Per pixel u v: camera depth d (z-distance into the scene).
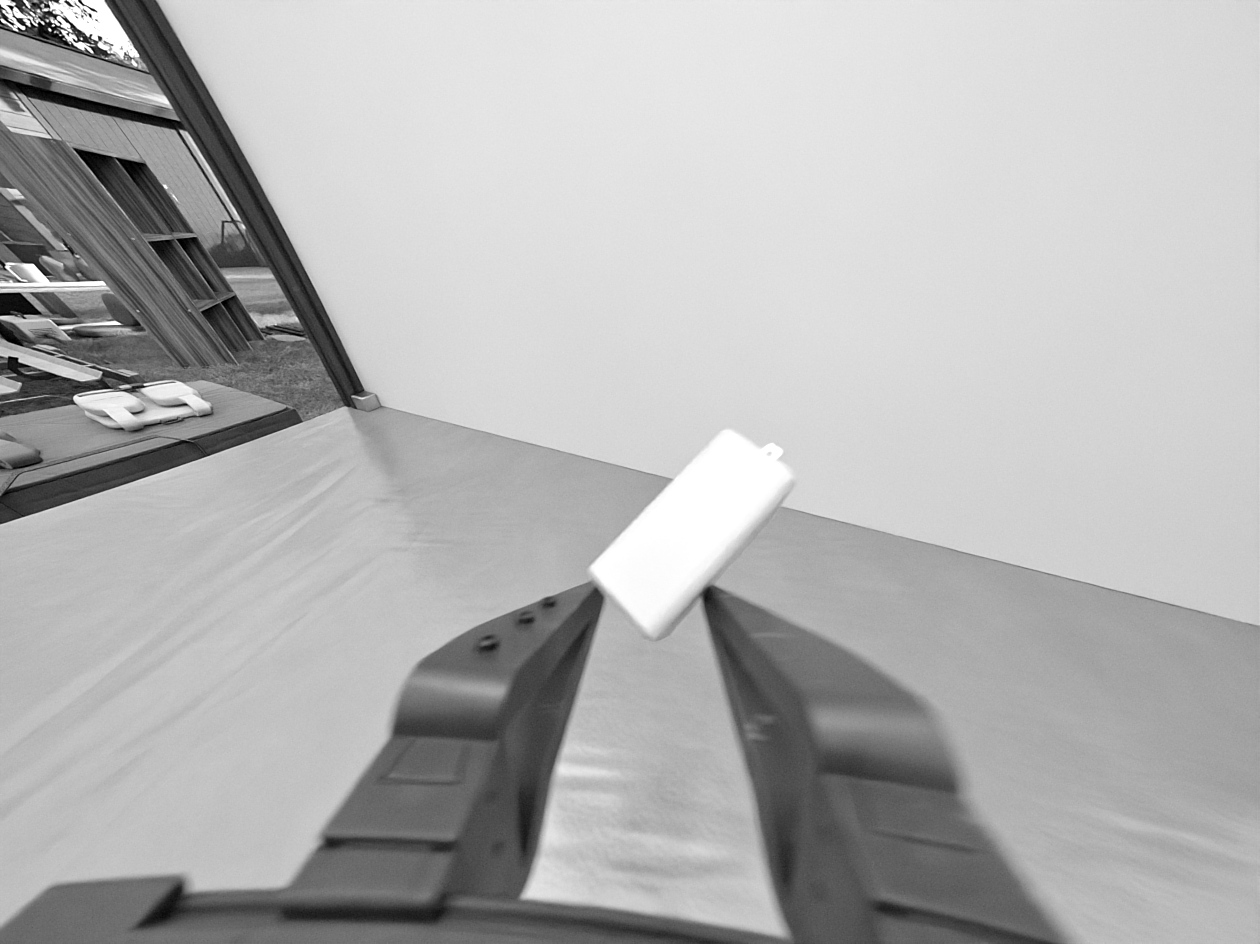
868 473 0.388
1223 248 0.244
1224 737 0.273
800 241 0.309
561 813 0.225
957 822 0.054
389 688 0.283
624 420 0.480
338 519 0.438
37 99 5.804
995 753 0.255
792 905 0.071
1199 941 0.206
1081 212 0.252
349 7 0.363
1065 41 0.227
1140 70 0.224
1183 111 0.226
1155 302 0.261
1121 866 0.221
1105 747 0.262
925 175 0.265
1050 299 0.275
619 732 0.257
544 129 0.343
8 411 2.290
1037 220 0.259
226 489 0.487
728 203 0.315
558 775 0.239
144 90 6.600
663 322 0.390
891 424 0.354
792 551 0.393
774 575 0.366
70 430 1.515
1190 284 0.253
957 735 0.261
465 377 0.560
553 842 0.216
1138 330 0.269
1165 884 0.218
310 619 0.332
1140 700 0.286
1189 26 0.216
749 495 0.116
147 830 0.232
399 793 0.056
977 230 0.270
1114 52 0.224
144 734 0.269
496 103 0.349
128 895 0.051
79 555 0.402
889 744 0.058
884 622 0.327
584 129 0.330
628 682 0.283
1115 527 0.334
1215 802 0.246
